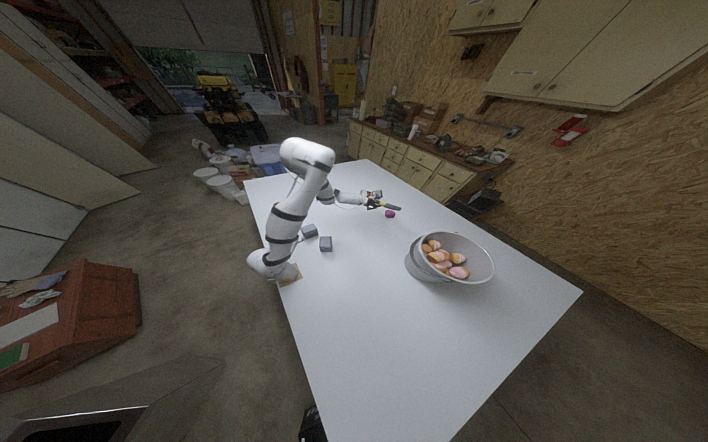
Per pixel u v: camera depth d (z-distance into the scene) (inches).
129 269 53.18
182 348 42.07
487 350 21.53
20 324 32.55
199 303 49.93
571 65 37.30
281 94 207.91
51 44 99.07
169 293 51.73
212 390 36.92
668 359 43.95
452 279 19.83
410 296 26.27
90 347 35.39
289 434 32.92
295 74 186.42
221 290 52.97
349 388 18.55
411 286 27.48
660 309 48.33
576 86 37.93
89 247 62.94
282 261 17.45
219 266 59.08
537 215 62.75
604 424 35.32
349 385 18.72
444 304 25.56
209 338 43.77
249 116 124.00
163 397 25.65
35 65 83.86
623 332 48.25
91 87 112.24
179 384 29.21
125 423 21.76
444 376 19.55
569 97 39.35
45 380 34.92
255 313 48.49
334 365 19.92
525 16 39.77
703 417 36.56
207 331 44.88
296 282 27.29
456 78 65.15
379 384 18.87
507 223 72.80
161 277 55.39
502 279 29.00
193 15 159.73
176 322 46.14
